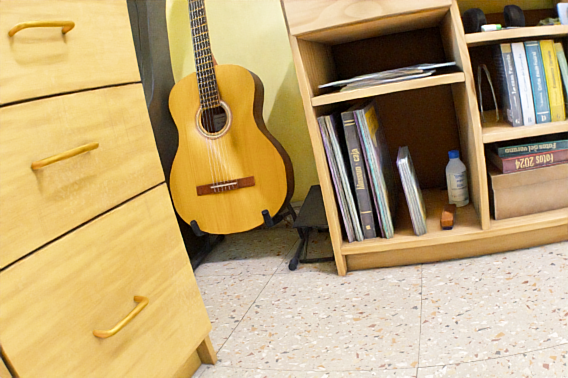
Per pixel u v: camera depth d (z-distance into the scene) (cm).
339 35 96.9
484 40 74.3
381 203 93.8
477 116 79.0
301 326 80.6
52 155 43.2
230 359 73.3
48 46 43.1
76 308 42.8
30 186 39.4
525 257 81.0
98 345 44.7
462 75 78.0
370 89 85.1
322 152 92.9
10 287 34.2
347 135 93.0
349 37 106.4
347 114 91.5
